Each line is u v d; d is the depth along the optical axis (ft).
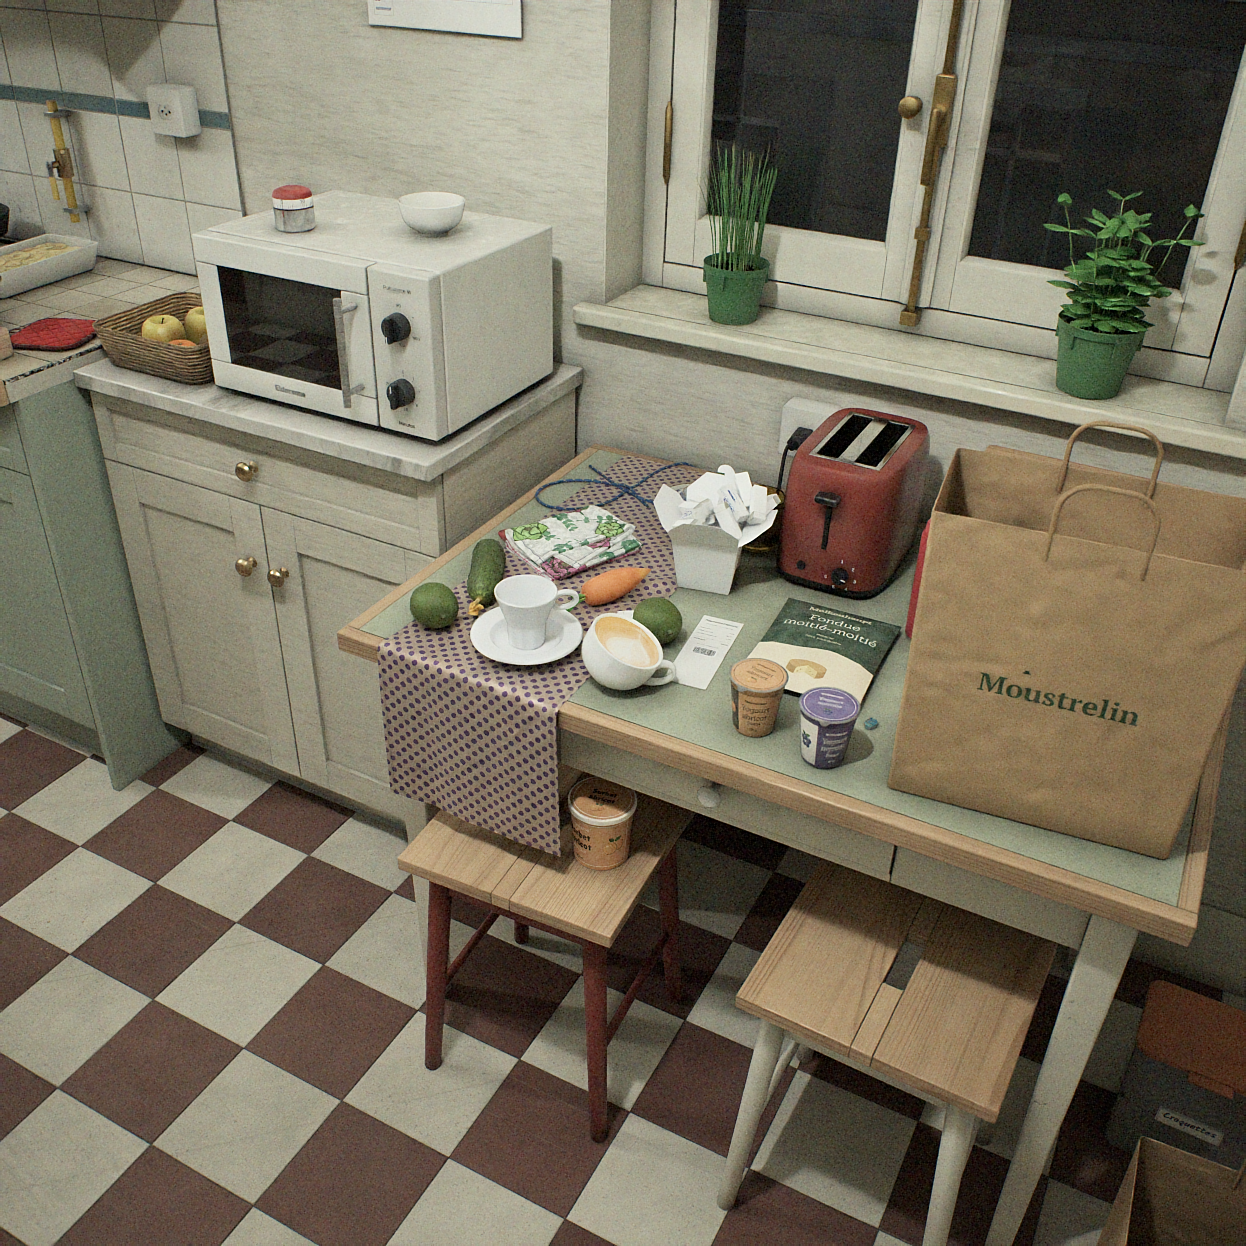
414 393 5.854
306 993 6.700
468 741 5.226
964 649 4.097
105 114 7.793
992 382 5.873
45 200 8.442
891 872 4.737
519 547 5.909
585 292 6.759
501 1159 5.872
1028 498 4.310
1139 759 4.059
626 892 5.343
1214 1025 5.705
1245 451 5.379
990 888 4.525
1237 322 5.678
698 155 6.548
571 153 6.396
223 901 7.270
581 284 6.747
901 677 5.153
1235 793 6.324
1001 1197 5.289
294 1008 6.610
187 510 7.002
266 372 6.282
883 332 6.459
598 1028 5.579
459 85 6.517
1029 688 4.077
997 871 4.239
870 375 6.056
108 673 7.705
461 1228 5.567
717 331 6.400
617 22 6.023
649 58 6.419
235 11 6.970
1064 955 7.071
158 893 7.309
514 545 5.952
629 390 6.928
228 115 7.327
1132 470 5.789
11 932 7.010
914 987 4.926
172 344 6.461
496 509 6.580
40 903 7.210
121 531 7.406
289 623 7.046
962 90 5.745
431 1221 5.591
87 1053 6.319
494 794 5.315
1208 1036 5.650
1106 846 4.287
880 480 5.387
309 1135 5.953
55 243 8.215
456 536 6.284
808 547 5.642
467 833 5.639
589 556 5.845
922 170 5.834
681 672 5.137
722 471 5.766
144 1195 5.655
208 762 8.374
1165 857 4.221
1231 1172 4.620
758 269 6.393
